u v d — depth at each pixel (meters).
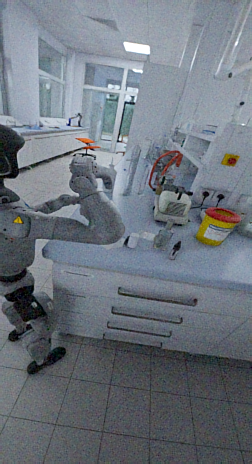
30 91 4.363
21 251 0.552
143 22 3.489
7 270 0.590
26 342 0.814
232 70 2.042
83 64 6.017
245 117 3.438
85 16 3.612
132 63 5.892
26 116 4.493
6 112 4.071
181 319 0.865
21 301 0.659
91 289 0.815
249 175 1.179
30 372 0.986
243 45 3.717
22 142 0.435
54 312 0.733
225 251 0.833
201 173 1.236
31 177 3.725
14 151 0.430
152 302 0.829
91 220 0.742
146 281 0.756
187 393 1.023
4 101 3.936
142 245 0.781
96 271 0.755
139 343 1.070
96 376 1.036
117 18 3.490
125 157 2.491
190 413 0.946
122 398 0.965
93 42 4.884
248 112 3.388
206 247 0.839
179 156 1.220
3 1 3.067
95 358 1.118
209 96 3.308
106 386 1.002
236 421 0.940
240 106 2.505
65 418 0.865
